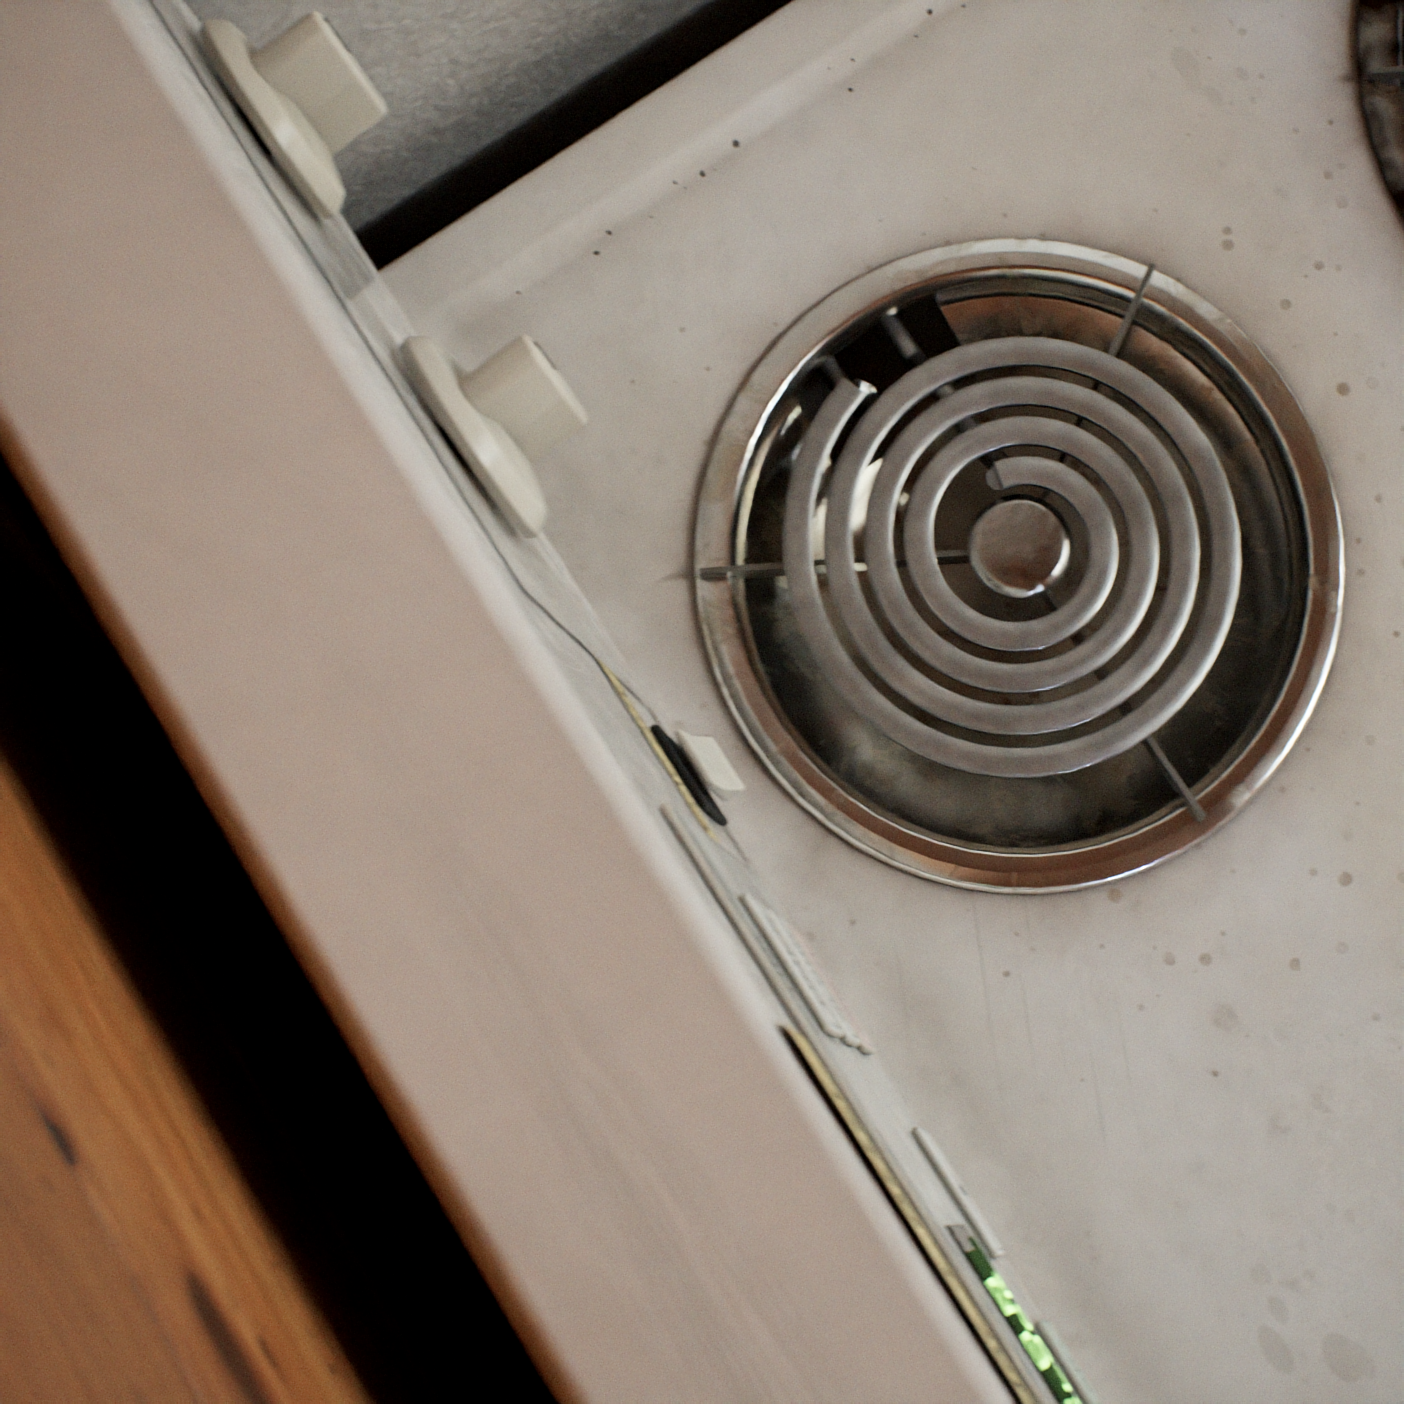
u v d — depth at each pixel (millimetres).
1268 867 810
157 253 541
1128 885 811
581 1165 494
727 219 868
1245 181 864
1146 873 811
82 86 550
